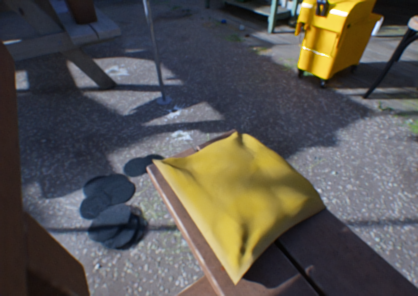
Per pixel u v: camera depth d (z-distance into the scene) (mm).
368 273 346
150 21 1185
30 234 131
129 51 2129
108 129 1319
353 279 341
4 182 126
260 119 1347
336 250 372
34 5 1204
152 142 1230
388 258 779
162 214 922
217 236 364
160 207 945
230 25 2583
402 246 806
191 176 423
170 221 899
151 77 1755
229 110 1420
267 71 1773
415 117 1320
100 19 1337
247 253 337
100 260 801
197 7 3176
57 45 1321
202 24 2638
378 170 1051
